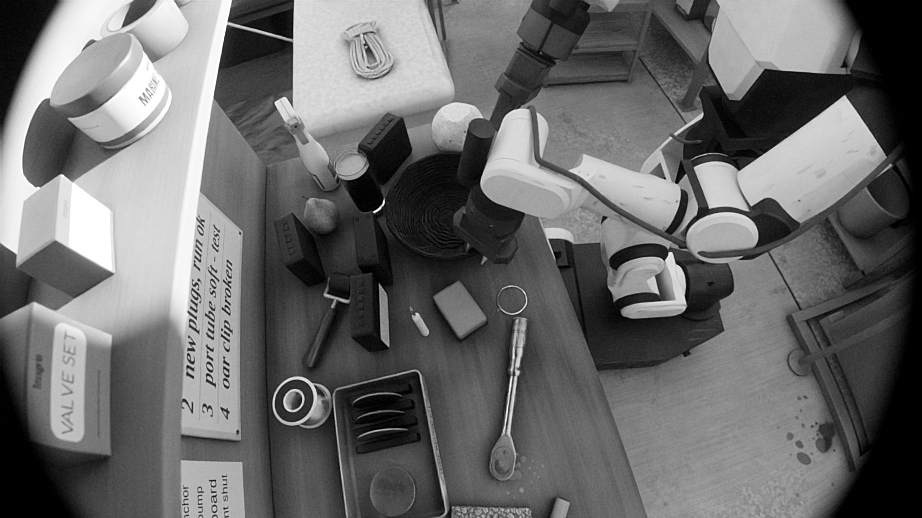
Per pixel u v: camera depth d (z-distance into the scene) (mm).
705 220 433
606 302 1415
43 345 212
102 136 353
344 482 590
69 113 319
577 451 611
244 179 829
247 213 808
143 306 285
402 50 1490
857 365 1194
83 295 297
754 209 422
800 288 1511
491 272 765
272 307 782
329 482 627
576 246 1526
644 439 1347
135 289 293
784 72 445
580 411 637
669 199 474
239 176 809
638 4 1713
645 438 1348
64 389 217
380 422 659
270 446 662
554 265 758
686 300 1258
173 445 244
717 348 1453
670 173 796
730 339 1462
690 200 473
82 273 284
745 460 1267
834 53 368
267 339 752
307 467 641
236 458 565
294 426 674
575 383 658
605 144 1943
